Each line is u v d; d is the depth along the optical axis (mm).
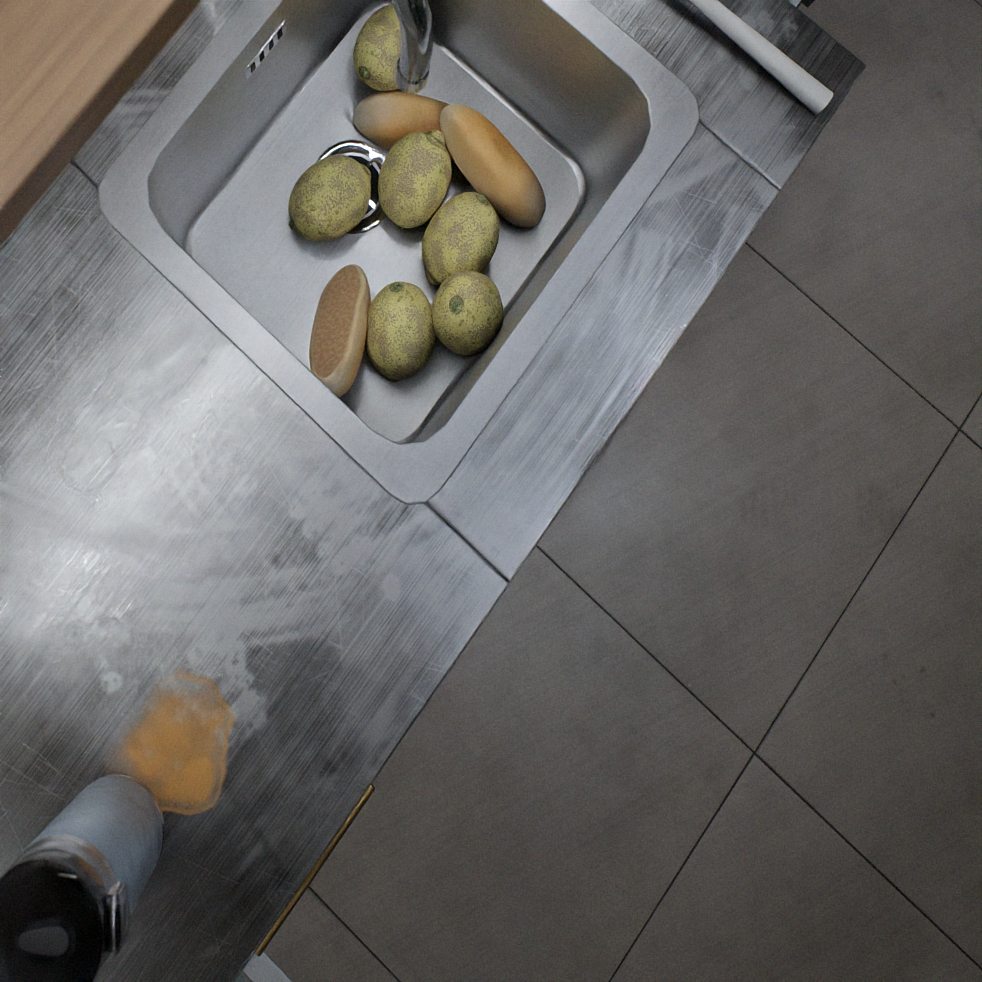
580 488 1815
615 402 941
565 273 959
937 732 1743
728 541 1799
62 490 929
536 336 949
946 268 1882
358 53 1150
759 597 1782
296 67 1159
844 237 1893
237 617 909
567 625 1775
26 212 557
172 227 1106
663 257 964
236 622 908
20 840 877
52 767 888
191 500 927
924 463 1821
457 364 1147
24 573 916
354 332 1071
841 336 1861
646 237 968
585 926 1692
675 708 1751
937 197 1906
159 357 949
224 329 951
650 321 954
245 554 918
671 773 1733
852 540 1798
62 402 943
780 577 1788
